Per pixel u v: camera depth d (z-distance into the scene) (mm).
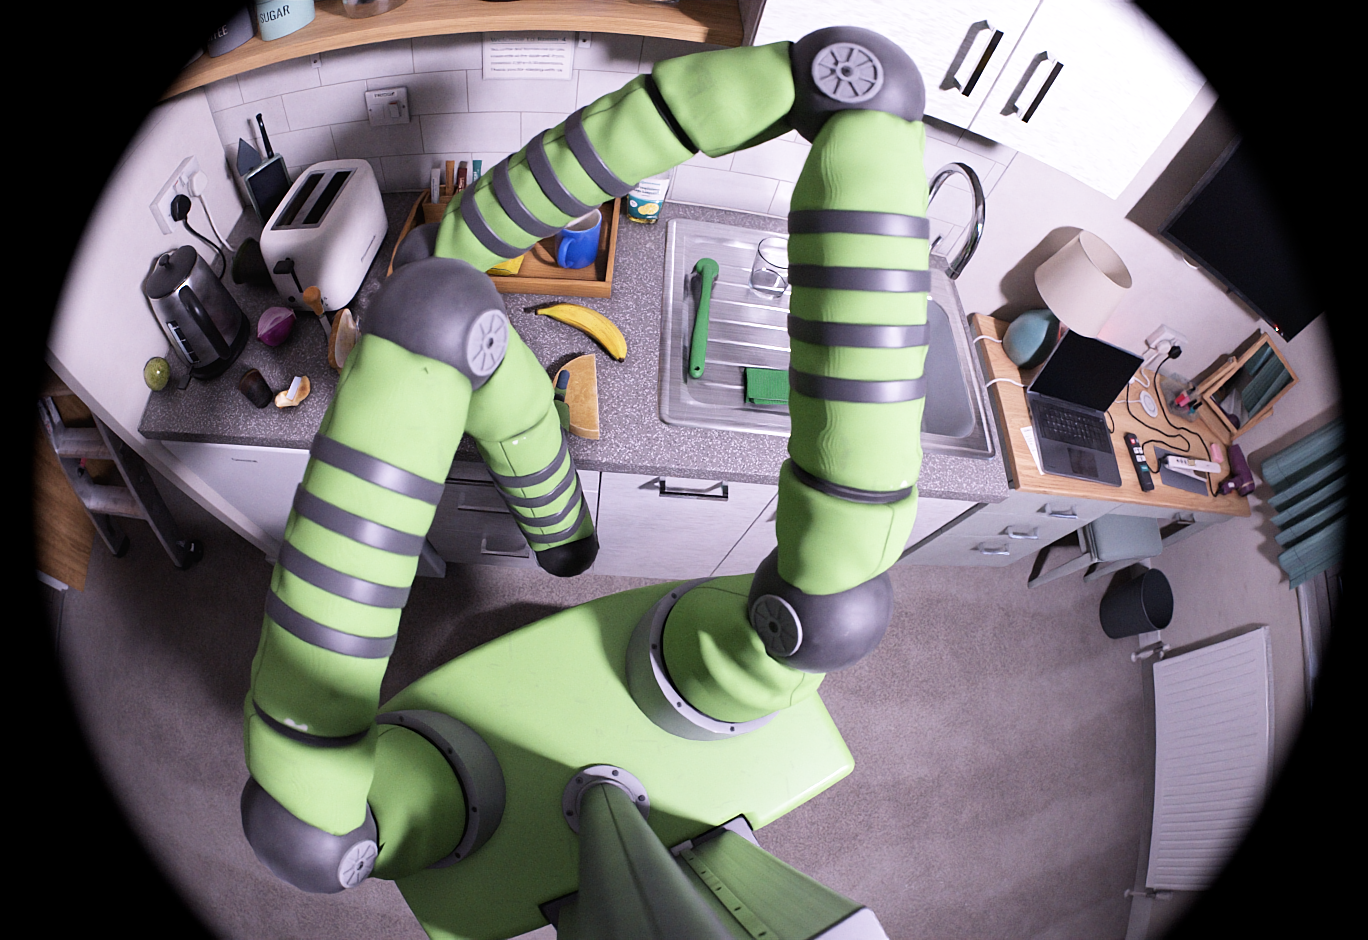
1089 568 2033
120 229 548
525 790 541
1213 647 1450
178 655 1320
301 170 910
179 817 1099
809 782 592
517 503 554
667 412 914
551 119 907
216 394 789
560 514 581
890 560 423
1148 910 1351
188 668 1316
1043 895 1476
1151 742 1730
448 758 492
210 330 668
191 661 1329
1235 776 1157
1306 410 1127
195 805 1141
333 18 518
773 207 1121
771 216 1139
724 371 970
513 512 581
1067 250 1025
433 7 535
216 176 799
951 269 857
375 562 324
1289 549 1112
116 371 637
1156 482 1293
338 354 755
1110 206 966
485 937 462
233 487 991
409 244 437
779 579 453
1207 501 1329
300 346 853
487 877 494
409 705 552
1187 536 1695
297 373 833
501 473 519
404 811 397
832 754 608
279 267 722
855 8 468
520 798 537
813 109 310
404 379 324
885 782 1599
